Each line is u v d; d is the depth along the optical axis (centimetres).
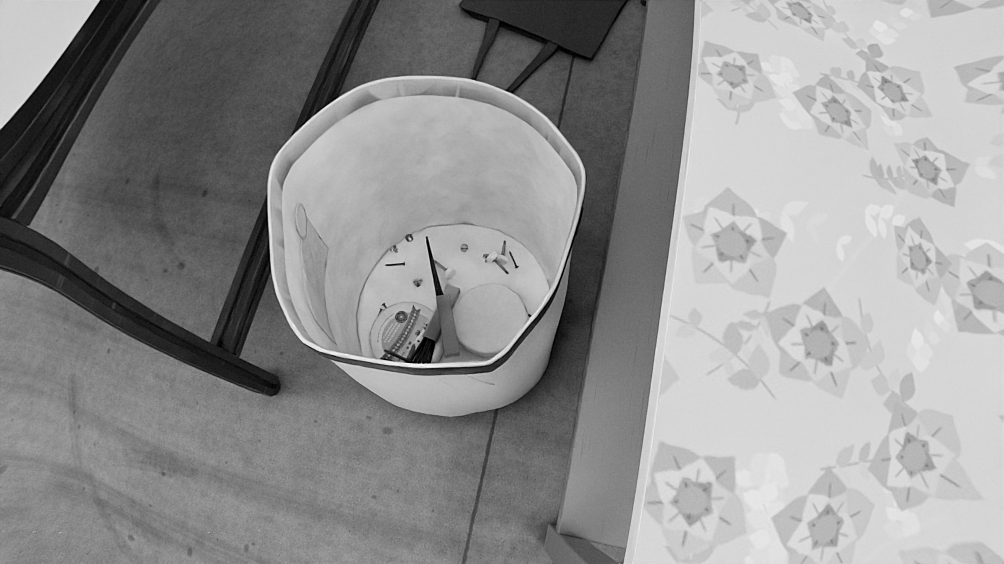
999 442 25.2
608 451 75.8
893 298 28.1
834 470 25.2
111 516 95.1
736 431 26.2
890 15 35.5
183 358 72.1
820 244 29.3
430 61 128.3
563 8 130.0
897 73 33.6
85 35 41.6
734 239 29.5
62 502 96.1
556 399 101.3
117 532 94.0
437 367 59.8
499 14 129.5
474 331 100.7
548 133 71.0
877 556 23.5
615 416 77.4
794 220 29.8
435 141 86.5
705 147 31.5
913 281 28.3
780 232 29.6
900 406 26.0
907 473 24.8
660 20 101.2
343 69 104.0
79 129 44.2
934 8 35.5
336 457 99.1
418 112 78.9
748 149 31.4
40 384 104.8
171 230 115.9
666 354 27.6
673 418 26.5
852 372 26.8
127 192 120.1
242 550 93.8
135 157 123.4
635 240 86.2
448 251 111.4
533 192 87.9
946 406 25.8
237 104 126.5
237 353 86.2
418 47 129.9
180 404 103.1
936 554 23.5
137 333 61.3
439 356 101.6
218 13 138.8
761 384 26.9
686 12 101.9
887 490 24.6
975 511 24.1
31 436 100.9
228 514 96.0
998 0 35.1
